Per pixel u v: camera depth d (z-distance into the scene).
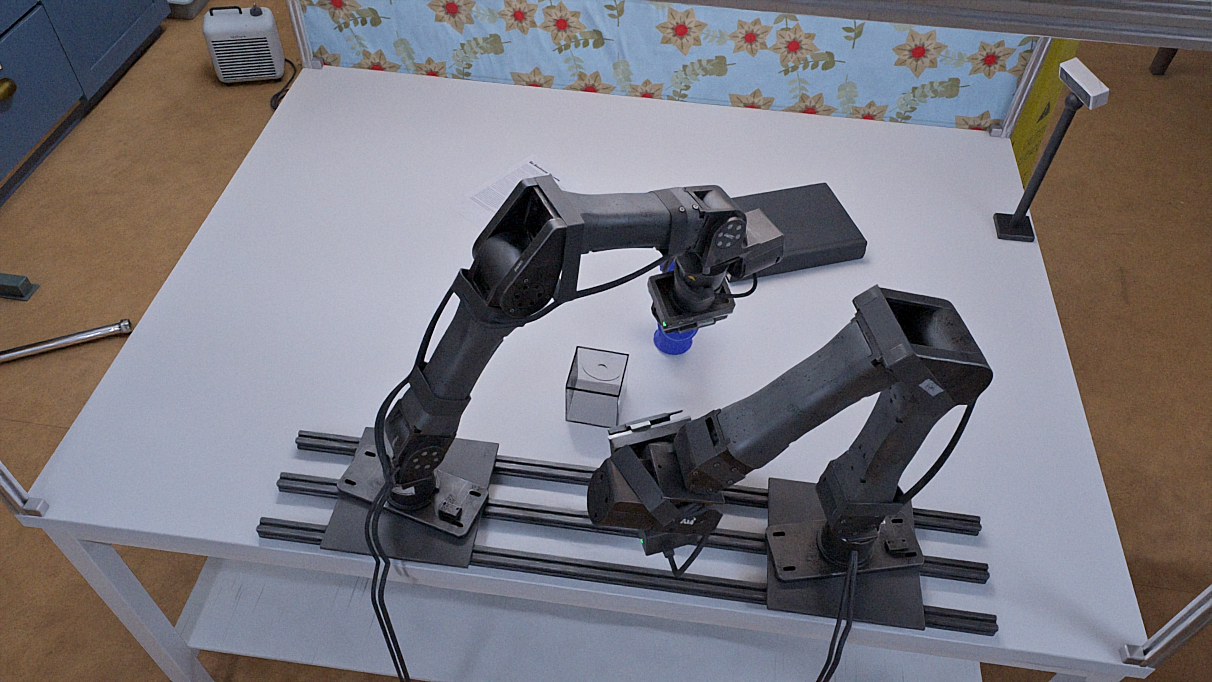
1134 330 2.470
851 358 0.834
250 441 1.264
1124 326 2.479
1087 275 2.609
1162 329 2.476
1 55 2.529
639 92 1.840
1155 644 1.068
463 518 1.152
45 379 2.252
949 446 0.931
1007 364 1.399
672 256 1.032
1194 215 2.799
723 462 0.909
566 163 1.697
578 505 1.211
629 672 1.574
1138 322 2.491
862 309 0.842
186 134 2.922
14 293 2.422
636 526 0.955
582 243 0.935
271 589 1.657
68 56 2.787
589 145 1.735
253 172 1.652
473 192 1.632
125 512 1.185
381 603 1.096
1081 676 1.165
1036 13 0.523
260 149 1.697
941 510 1.223
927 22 0.535
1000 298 1.493
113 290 2.458
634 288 1.484
